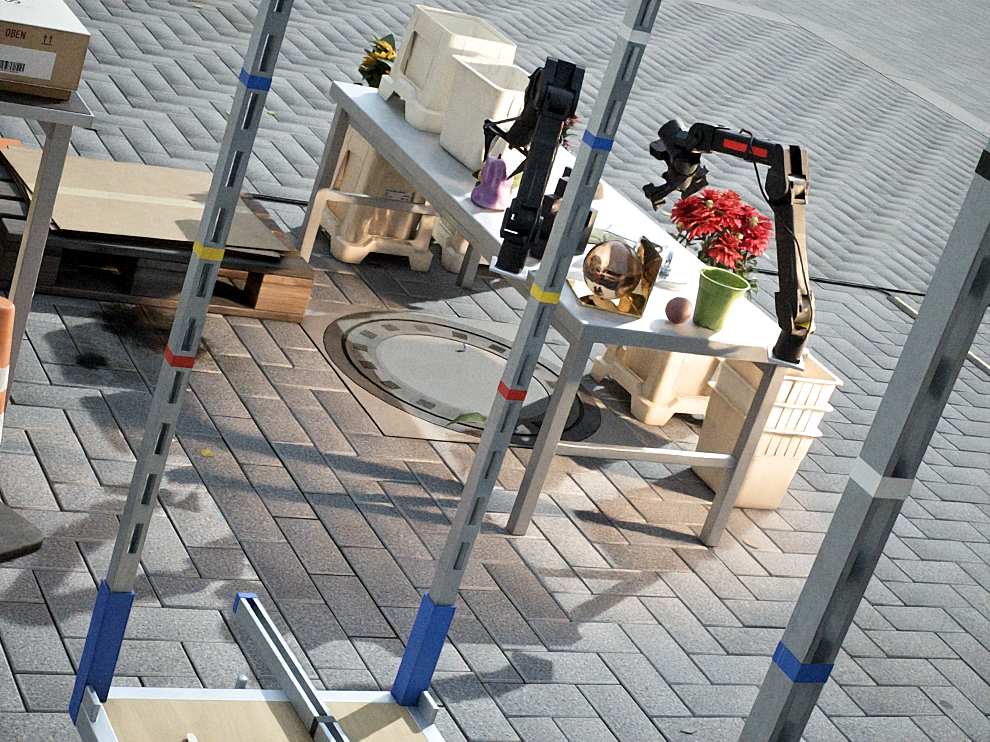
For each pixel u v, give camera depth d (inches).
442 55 196.03
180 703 114.01
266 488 161.31
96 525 146.70
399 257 224.74
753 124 352.81
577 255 175.28
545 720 140.97
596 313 162.14
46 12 136.31
